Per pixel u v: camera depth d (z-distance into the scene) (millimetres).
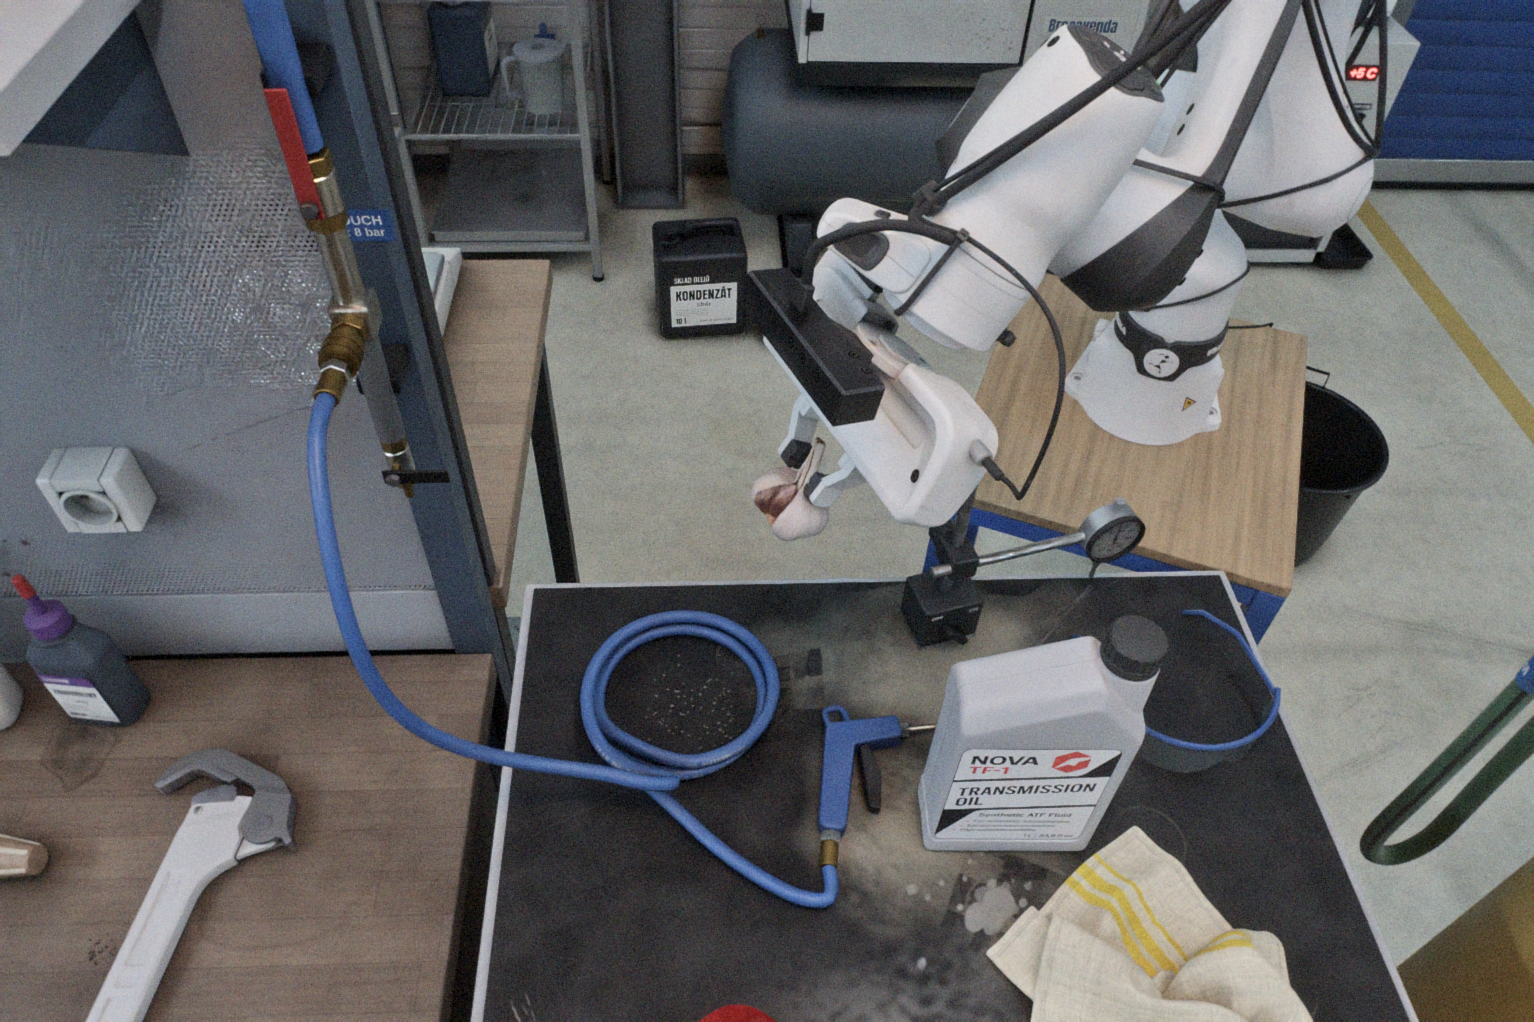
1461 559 2486
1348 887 883
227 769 1038
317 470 684
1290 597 2392
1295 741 981
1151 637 722
